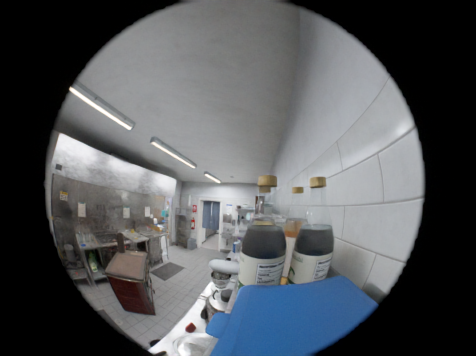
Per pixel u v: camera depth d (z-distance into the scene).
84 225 0.898
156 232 2.804
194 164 2.358
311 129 0.456
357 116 0.150
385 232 0.074
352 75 0.095
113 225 1.746
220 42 0.300
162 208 7.114
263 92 0.673
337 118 0.241
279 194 1.407
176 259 2.989
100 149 1.303
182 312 0.991
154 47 0.225
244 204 4.070
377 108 0.073
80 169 0.621
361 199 0.171
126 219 2.195
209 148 1.688
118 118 0.674
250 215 4.216
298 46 0.250
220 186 4.604
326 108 0.287
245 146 1.580
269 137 1.296
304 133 0.553
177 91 0.646
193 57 0.384
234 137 1.362
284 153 1.121
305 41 0.175
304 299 0.070
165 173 3.445
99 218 1.368
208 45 0.314
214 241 5.438
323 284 0.084
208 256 3.647
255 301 0.082
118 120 0.691
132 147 1.494
